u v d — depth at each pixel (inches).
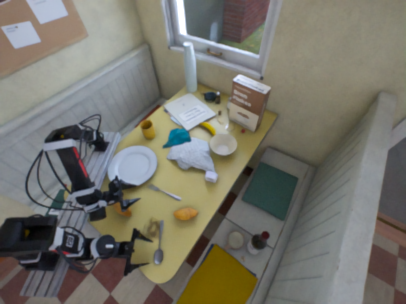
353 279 17.72
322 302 18.43
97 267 56.80
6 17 33.33
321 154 50.98
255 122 43.92
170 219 34.97
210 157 41.75
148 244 32.64
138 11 53.01
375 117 29.54
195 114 49.87
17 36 35.45
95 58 49.52
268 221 46.05
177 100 53.74
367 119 33.53
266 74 44.21
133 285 53.92
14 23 34.44
